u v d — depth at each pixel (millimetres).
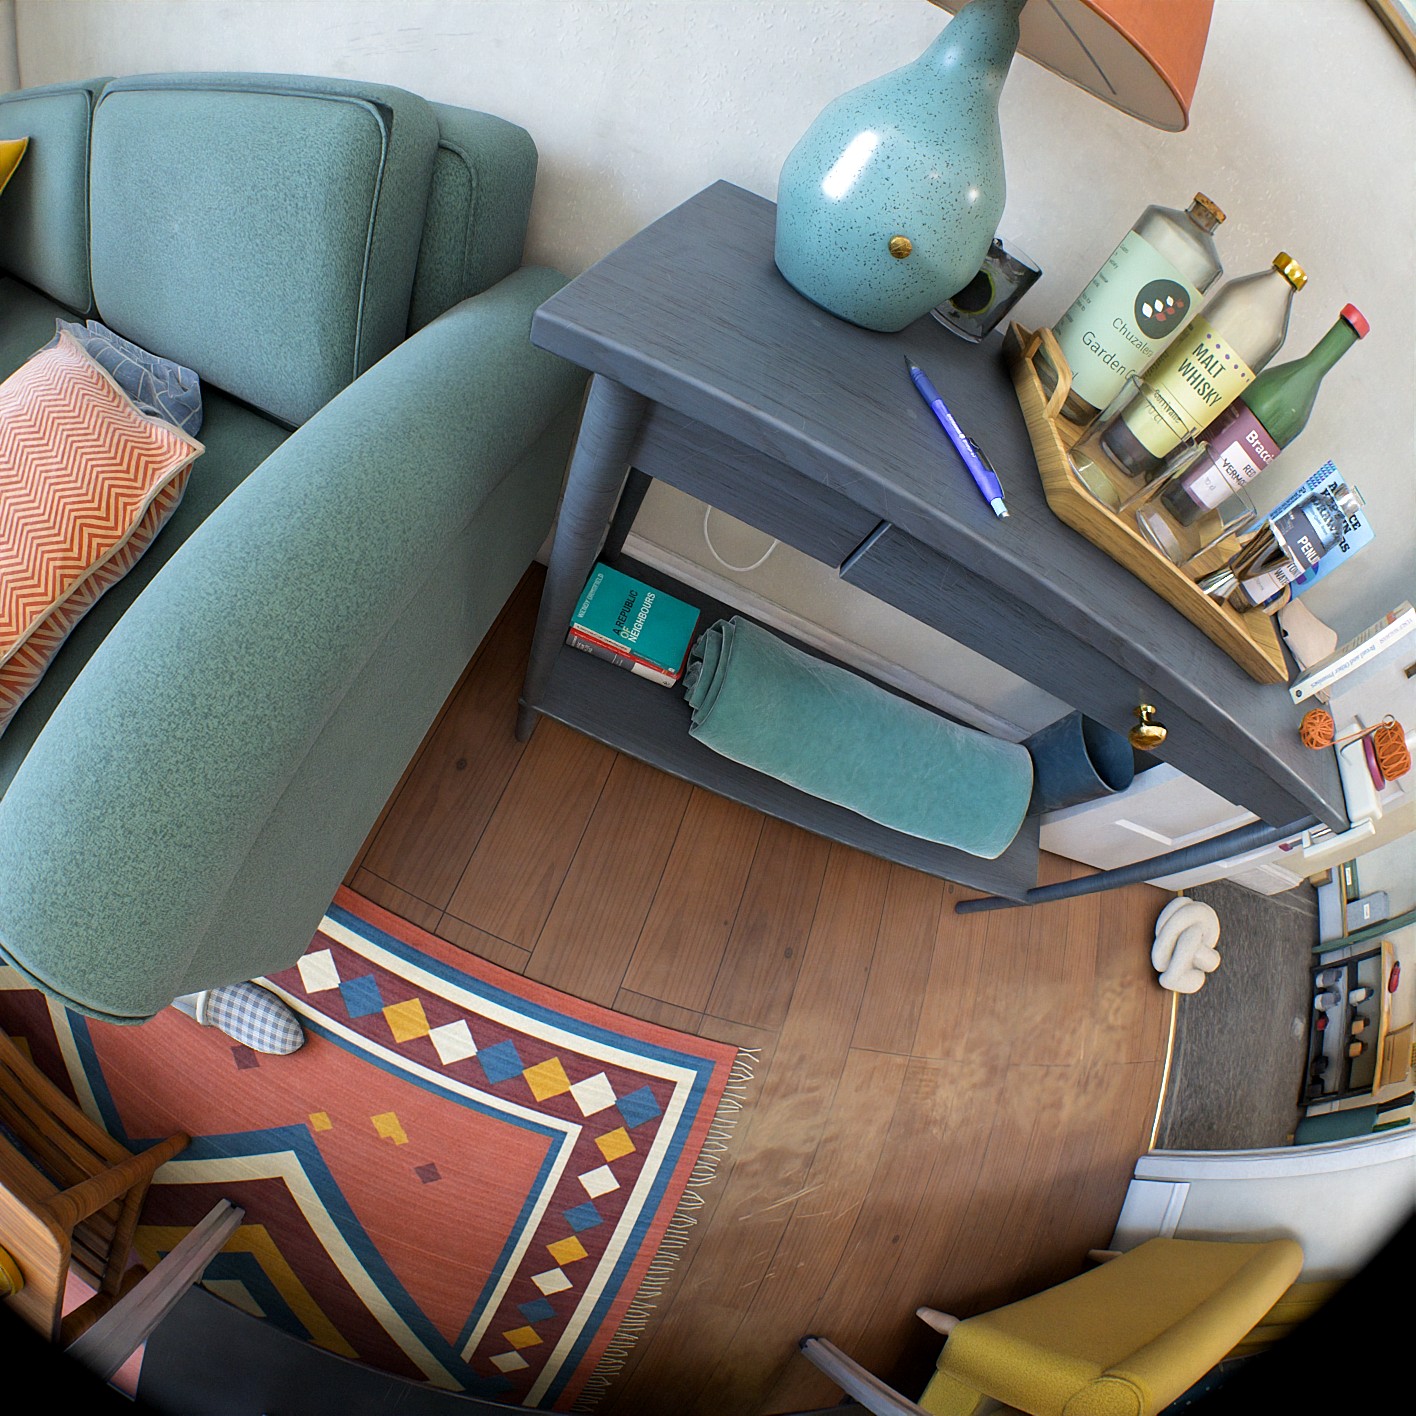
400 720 572
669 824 917
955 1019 823
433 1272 368
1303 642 421
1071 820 938
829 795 757
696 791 964
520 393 510
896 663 1010
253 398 530
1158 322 311
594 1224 491
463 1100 570
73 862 177
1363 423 333
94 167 361
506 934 742
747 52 397
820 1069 728
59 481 311
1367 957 845
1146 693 341
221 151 343
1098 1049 816
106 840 197
